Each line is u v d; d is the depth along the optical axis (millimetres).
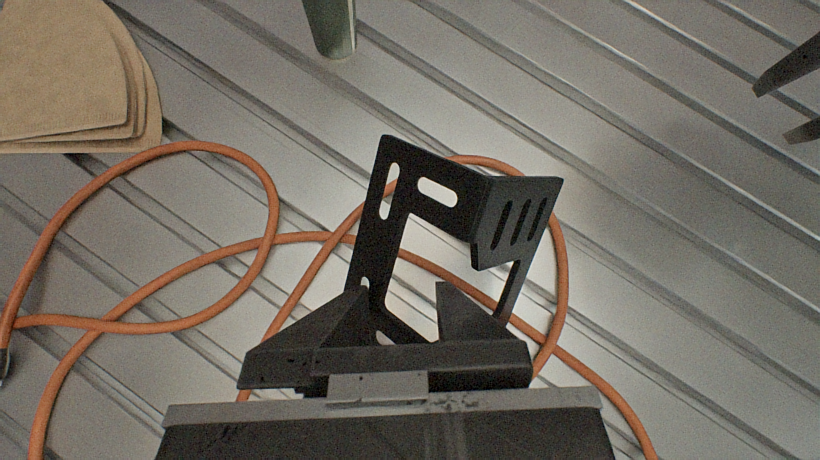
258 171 279
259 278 281
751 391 270
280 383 104
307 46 311
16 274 261
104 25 285
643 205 303
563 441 91
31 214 282
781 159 320
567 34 339
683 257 289
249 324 262
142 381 251
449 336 114
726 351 276
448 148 299
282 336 123
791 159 315
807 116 331
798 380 280
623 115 313
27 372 248
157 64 301
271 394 264
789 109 323
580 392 99
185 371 254
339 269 274
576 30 331
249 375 106
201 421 99
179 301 263
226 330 261
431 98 307
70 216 272
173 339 257
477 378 103
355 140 296
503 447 91
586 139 306
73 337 254
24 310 268
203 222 276
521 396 99
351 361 102
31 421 242
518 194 182
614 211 294
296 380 104
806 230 300
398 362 101
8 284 259
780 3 347
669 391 268
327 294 269
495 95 311
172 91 296
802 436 266
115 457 241
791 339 280
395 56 327
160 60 302
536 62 319
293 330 129
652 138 311
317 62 309
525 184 183
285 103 299
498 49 328
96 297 261
